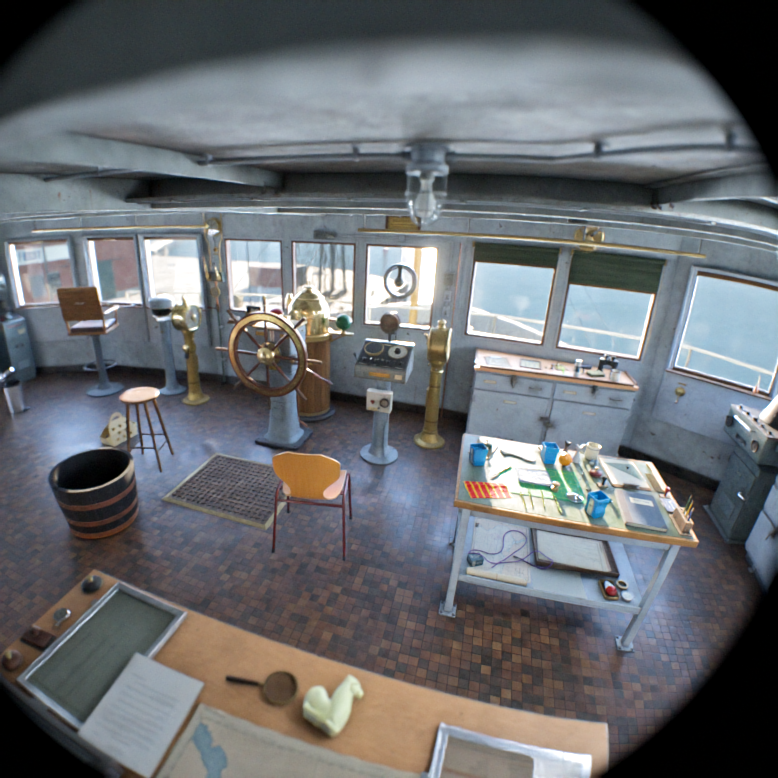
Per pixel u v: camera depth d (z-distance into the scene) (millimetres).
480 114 729
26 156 761
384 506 3299
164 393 5220
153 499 3270
